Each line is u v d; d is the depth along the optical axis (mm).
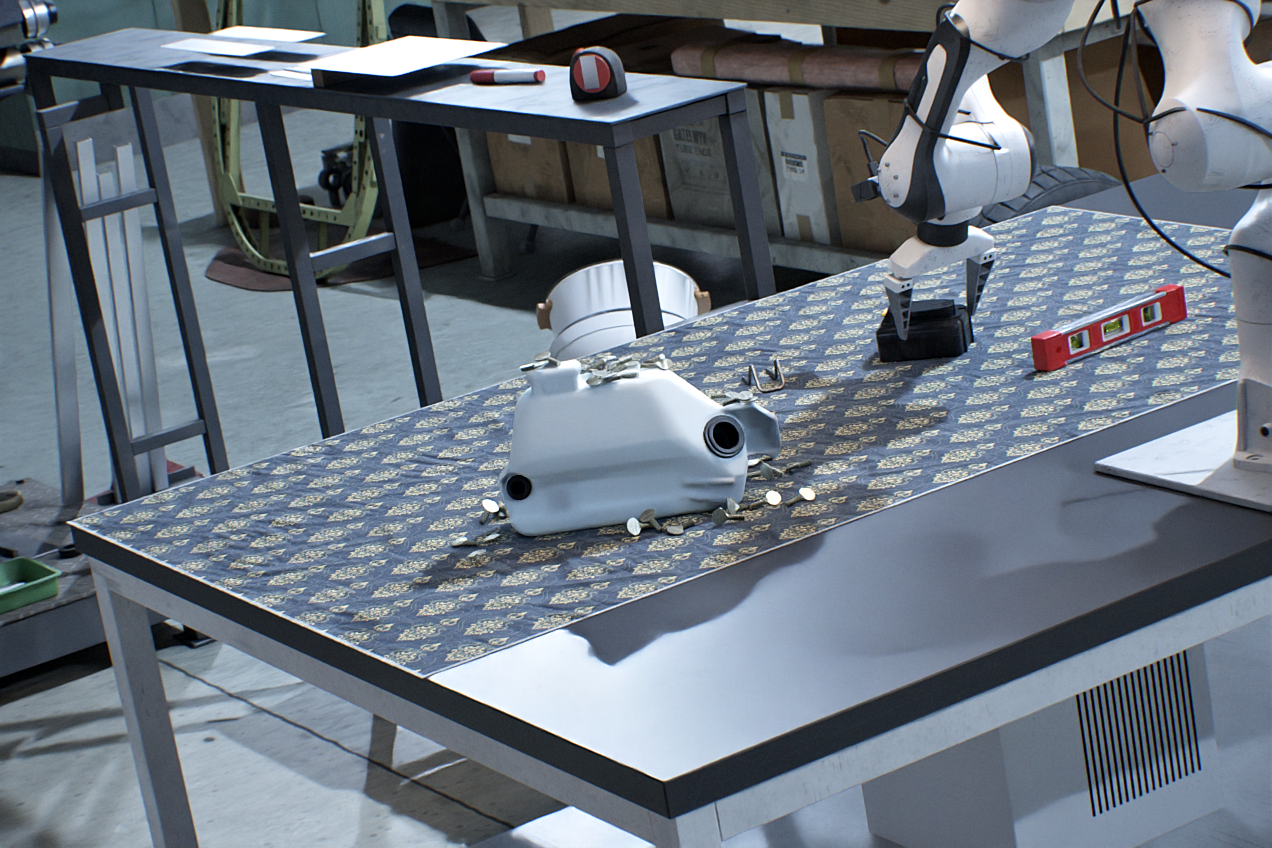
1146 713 3761
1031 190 5523
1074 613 2967
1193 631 3047
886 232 6860
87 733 5496
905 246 3830
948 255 3835
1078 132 6690
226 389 7662
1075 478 3348
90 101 5622
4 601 5677
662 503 3444
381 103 4783
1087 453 3422
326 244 8578
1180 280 4034
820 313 4181
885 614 3050
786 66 7028
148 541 3700
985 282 3908
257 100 5135
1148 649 3020
